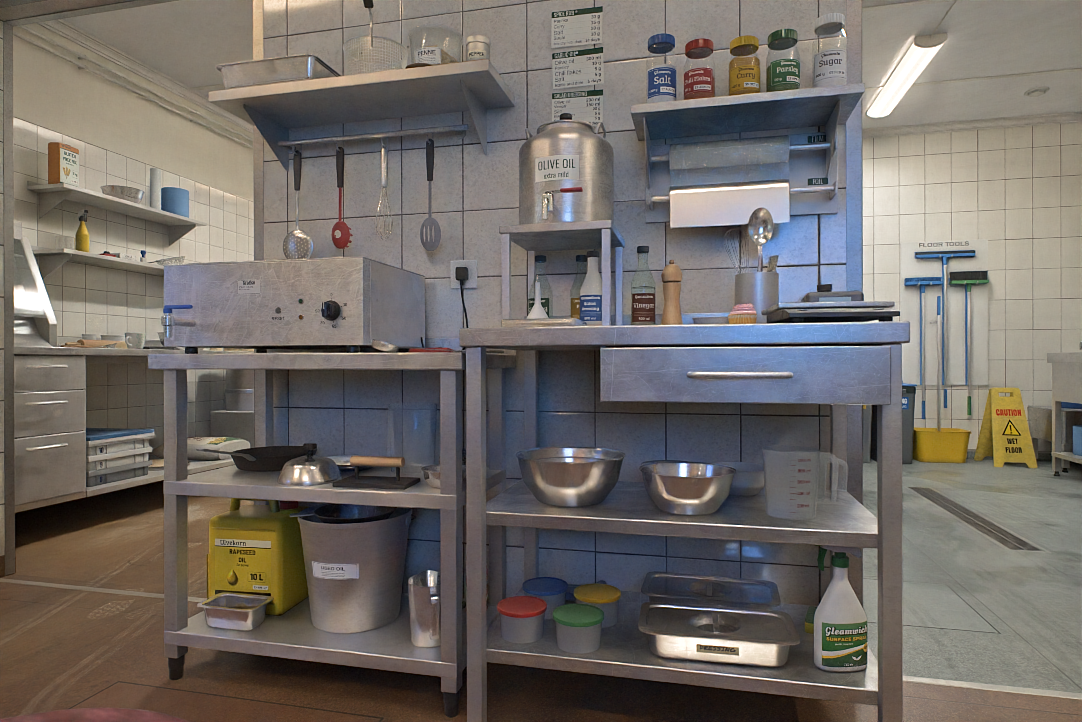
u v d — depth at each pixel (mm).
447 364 1494
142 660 1824
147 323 4481
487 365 1662
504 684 1683
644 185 1847
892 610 1210
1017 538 3062
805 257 1746
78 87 3992
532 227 1603
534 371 1861
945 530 3198
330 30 2082
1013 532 3157
